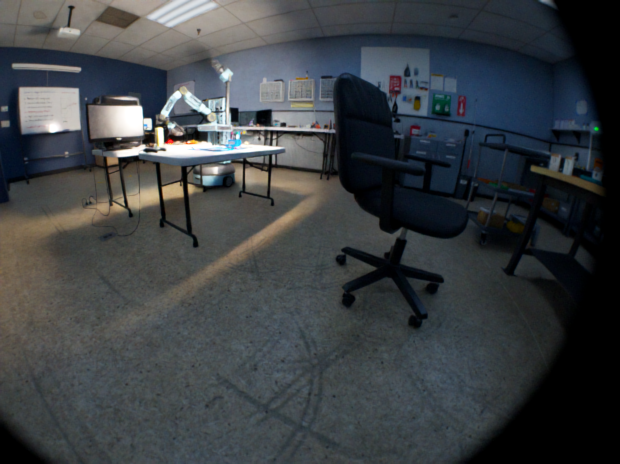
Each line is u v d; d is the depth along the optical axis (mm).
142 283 902
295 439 320
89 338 549
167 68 5240
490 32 1544
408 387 406
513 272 755
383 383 445
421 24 2132
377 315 735
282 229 1566
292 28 3056
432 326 618
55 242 1119
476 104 2239
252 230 1538
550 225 1241
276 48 3756
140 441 269
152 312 739
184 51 4102
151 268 1025
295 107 3904
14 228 1174
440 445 180
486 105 2174
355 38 2999
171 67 5181
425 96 2689
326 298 863
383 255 1188
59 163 3444
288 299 865
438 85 2539
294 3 2301
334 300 848
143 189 2509
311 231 1538
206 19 2778
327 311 787
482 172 2438
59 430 199
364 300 831
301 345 631
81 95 3565
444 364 439
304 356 586
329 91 3364
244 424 365
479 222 1213
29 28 1741
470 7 1315
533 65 1417
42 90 2559
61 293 719
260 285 957
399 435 266
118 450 223
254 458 271
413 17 2032
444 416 263
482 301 658
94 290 794
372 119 845
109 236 1300
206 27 3054
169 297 837
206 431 337
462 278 861
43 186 2458
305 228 1588
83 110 3693
